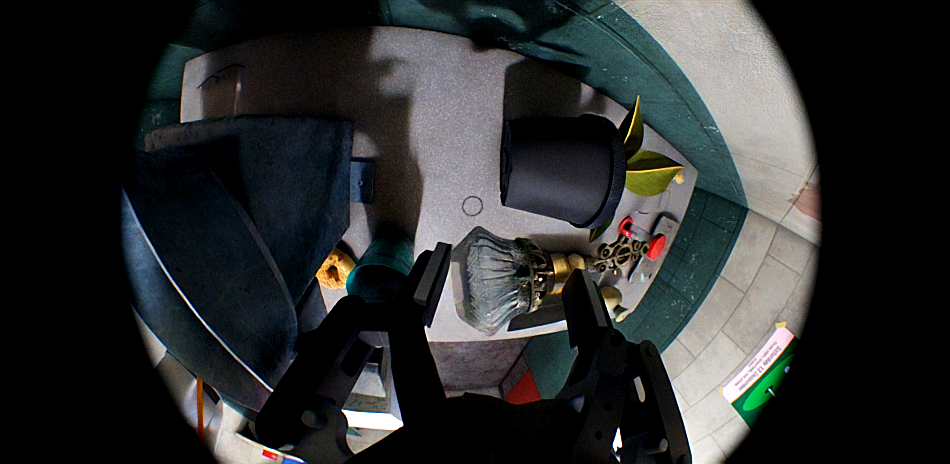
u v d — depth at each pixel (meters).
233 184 0.069
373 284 0.271
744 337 0.264
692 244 0.660
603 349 0.055
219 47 0.104
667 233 0.437
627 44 0.126
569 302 0.094
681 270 0.700
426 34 0.205
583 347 0.070
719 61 0.061
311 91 0.200
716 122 0.142
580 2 0.099
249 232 0.070
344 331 0.051
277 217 0.106
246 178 0.072
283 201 0.112
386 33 0.193
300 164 0.128
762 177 0.140
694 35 0.060
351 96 0.219
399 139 0.256
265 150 0.083
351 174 0.254
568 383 0.060
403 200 0.289
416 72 0.225
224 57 0.118
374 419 0.716
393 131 0.250
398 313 0.060
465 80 0.240
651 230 0.435
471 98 0.252
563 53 0.201
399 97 0.234
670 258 0.782
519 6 0.131
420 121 0.252
